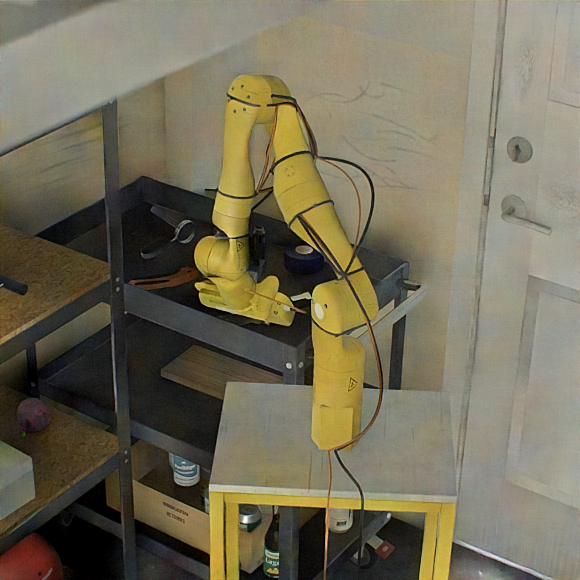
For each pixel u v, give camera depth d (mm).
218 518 2566
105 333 3543
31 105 554
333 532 3429
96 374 3417
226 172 2643
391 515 3702
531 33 2913
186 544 3374
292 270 3201
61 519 3570
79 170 3359
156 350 3520
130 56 598
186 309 2943
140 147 3536
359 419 2628
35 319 2630
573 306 3127
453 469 2585
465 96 3064
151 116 3536
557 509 3381
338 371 2544
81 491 2920
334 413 2589
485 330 3291
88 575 3465
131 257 3251
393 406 2761
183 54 630
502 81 2999
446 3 2996
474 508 3531
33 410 2993
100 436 3025
